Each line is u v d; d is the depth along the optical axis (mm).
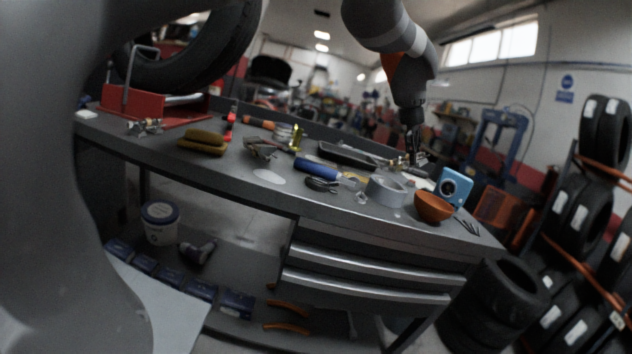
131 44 553
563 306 711
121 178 1049
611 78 704
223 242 1229
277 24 9303
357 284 588
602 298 568
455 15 3622
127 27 130
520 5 1857
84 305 107
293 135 759
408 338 717
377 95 9946
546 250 1172
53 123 64
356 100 14238
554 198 1081
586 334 417
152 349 194
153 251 938
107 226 1072
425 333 1139
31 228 55
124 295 203
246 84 5442
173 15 151
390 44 413
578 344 427
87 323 104
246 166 525
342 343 836
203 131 525
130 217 1259
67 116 77
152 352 190
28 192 51
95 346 104
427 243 501
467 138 3040
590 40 865
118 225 1136
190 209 1647
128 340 155
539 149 1783
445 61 4647
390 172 939
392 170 958
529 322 708
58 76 57
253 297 875
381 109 9071
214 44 558
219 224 1622
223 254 1141
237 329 759
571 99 1304
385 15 336
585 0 709
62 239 86
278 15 7857
